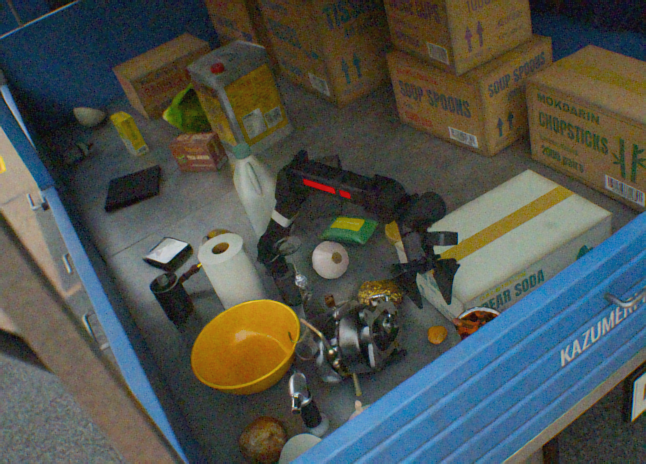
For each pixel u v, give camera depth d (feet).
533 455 4.819
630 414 4.596
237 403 4.683
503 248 4.570
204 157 7.487
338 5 7.349
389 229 5.645
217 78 7.001
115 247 6.870
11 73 9.478
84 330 2.099
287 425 4.404
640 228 3.471
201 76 7.187
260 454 4.126
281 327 4.960
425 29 5.993
